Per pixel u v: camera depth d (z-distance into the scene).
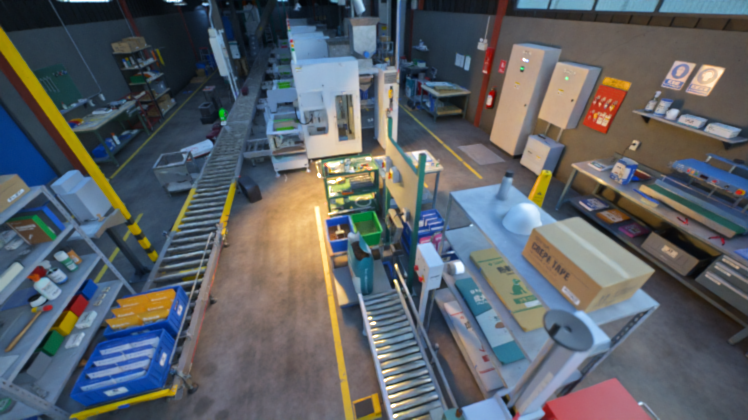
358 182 4.088
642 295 1.439
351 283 3.135
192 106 8.989
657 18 3.345
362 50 5.110
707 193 3.000
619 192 3.338
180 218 3.860
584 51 4.206
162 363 2.186
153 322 2.373
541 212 2.004
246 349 2.673
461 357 2.578
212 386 2.421
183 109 8.752
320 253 3.669
